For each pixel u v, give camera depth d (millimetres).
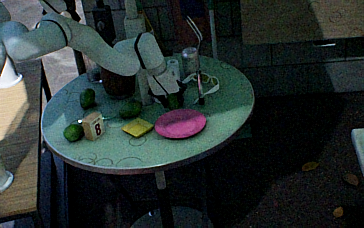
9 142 2297
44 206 2622
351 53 3427
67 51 4463
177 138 2074
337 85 3544
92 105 2324
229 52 3474
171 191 2998
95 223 2869
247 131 3343
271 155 3147
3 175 2057
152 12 3374
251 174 3037
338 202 2801
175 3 3267
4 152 2245
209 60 2520
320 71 3502
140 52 2016
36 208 1971
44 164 2879
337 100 3507
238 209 2835
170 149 2026
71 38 1854
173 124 2141
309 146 3175
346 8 3175
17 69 2798
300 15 3212
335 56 3443
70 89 2449
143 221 2746
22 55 1811
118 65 1956
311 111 3444
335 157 3075
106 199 3005
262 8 3207
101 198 3016
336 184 2905
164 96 2212
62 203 2783
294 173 3006
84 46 1936
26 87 2644
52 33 1816
